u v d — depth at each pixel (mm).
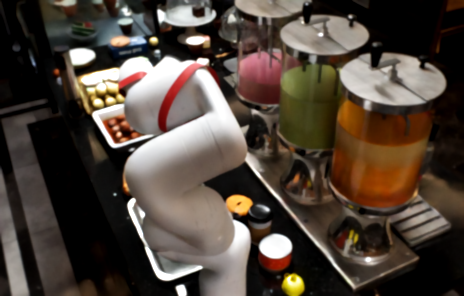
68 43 2478
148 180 676
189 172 684
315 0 5133
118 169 1596
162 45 2295
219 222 752
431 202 1455
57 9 2758
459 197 1469
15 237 2612
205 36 2261
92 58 2139
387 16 4466
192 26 2294
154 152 683
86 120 1819
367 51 4217
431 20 4104
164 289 1228
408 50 4219
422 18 4111
